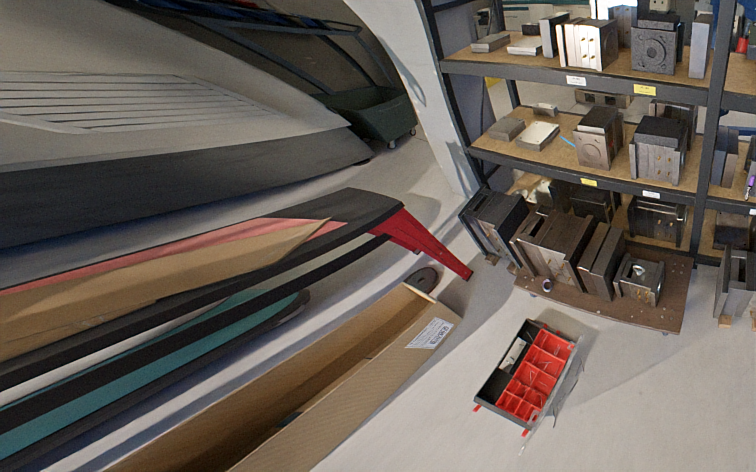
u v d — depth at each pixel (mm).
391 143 1800
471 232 1154
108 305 598
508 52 1033
